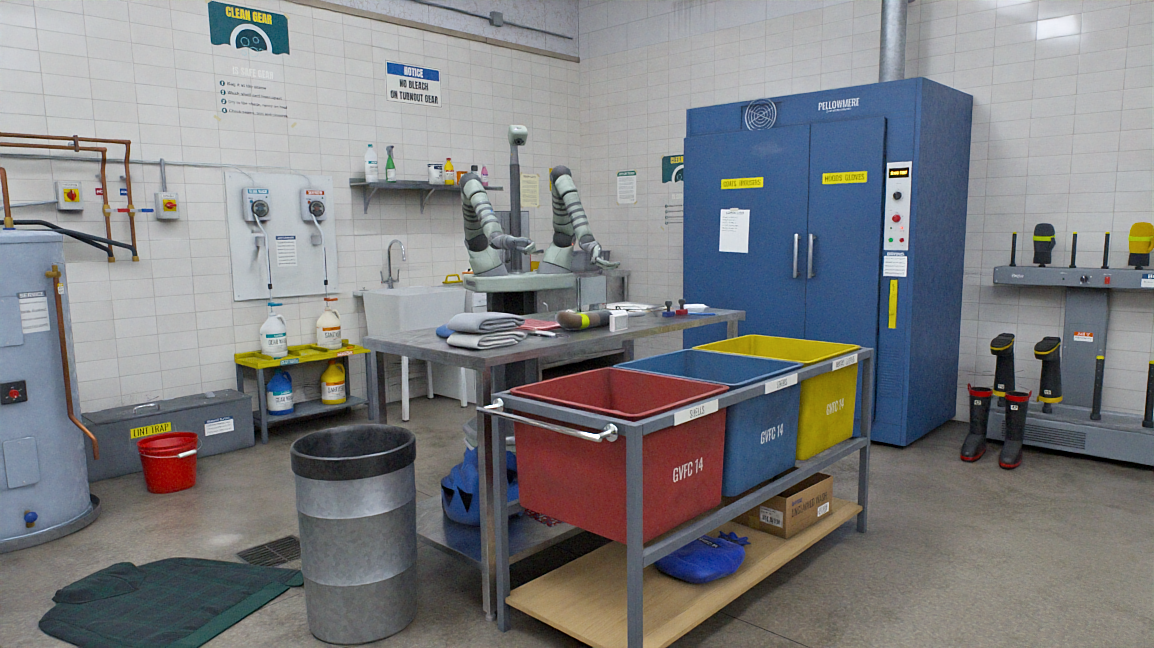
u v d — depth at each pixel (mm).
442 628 2457
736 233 4805
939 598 2604
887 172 4148
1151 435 3814
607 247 6785
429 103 5646
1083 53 4214
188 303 4515
